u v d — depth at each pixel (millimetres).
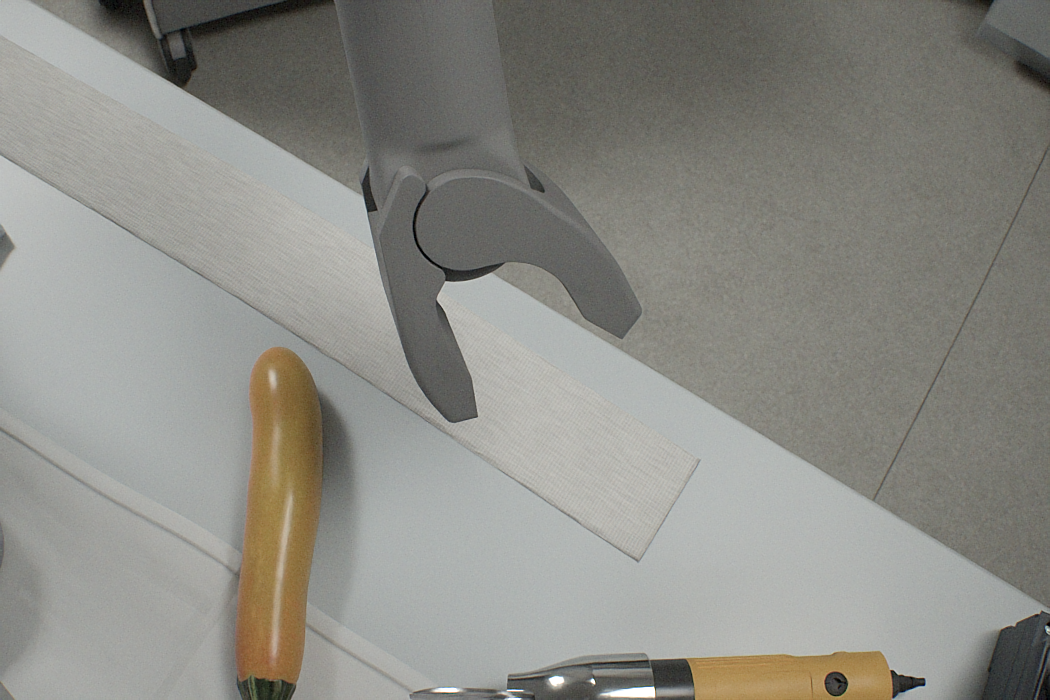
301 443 723
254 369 746
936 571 755
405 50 515
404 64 517
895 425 1711
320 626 724
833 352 1747
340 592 733
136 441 761
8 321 786
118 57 865
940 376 1742
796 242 1810
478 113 534
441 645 724
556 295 1758
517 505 758
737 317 1760
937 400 1728
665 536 756
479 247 546
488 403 781
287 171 836
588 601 739
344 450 766
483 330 800
